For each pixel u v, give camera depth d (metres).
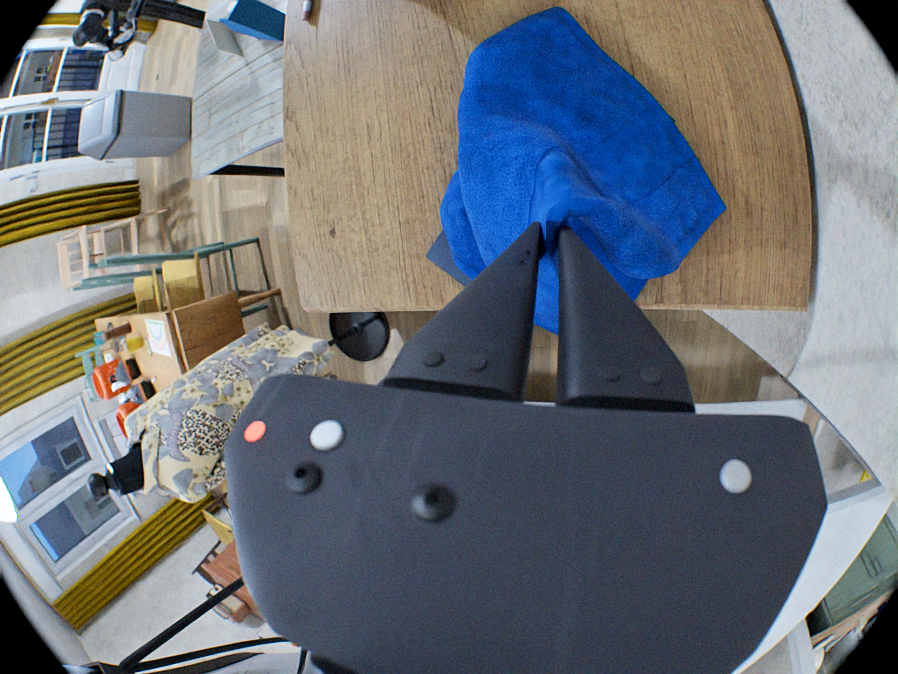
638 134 0.175
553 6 0.172
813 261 0.175
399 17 0.203
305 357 1.038
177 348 1.102
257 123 0.709
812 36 0.078
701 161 0.179
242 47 0.652
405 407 0.060
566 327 0.083
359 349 1.686
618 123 0.174
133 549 1.703
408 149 0.238
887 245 0.081
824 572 0.401
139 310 1.656
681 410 0.060
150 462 0.576
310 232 0.283
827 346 0.160
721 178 0.177
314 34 0.225
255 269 1.786
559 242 0.132
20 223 0.912
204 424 0.713
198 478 0.624
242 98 0.700
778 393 1.135
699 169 0.177
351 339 1.684
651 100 0.169
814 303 0.179
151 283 1.517
